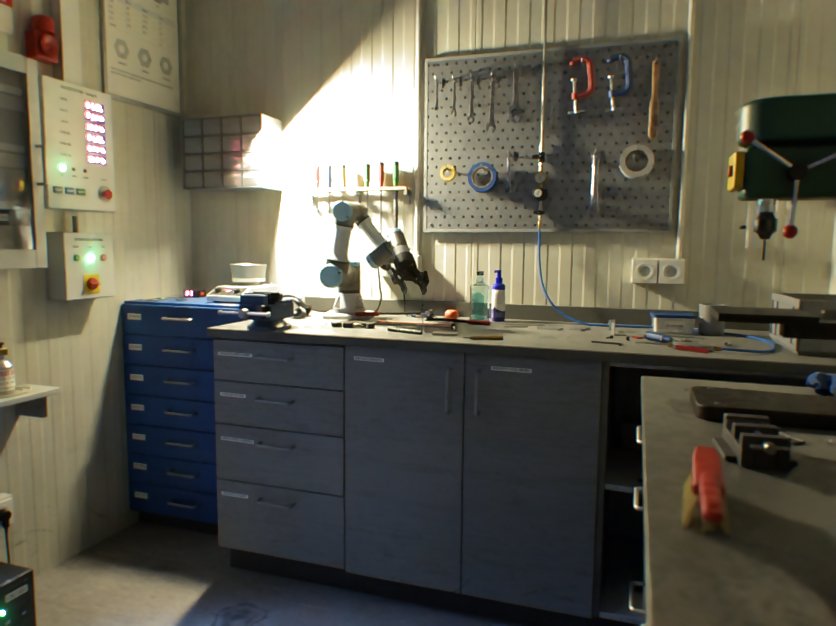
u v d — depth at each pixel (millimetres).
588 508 1844
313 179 2758
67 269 2239
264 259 2875
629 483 1865
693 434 1151
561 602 1897
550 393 1846
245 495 2224
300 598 2152
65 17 2233
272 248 2856
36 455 2256
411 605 2116
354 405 2054
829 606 600
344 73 2664
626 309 2377
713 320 2083
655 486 898
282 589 2207
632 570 2124
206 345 2481
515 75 2382
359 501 2082
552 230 2433
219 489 2258
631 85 2259
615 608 1899
